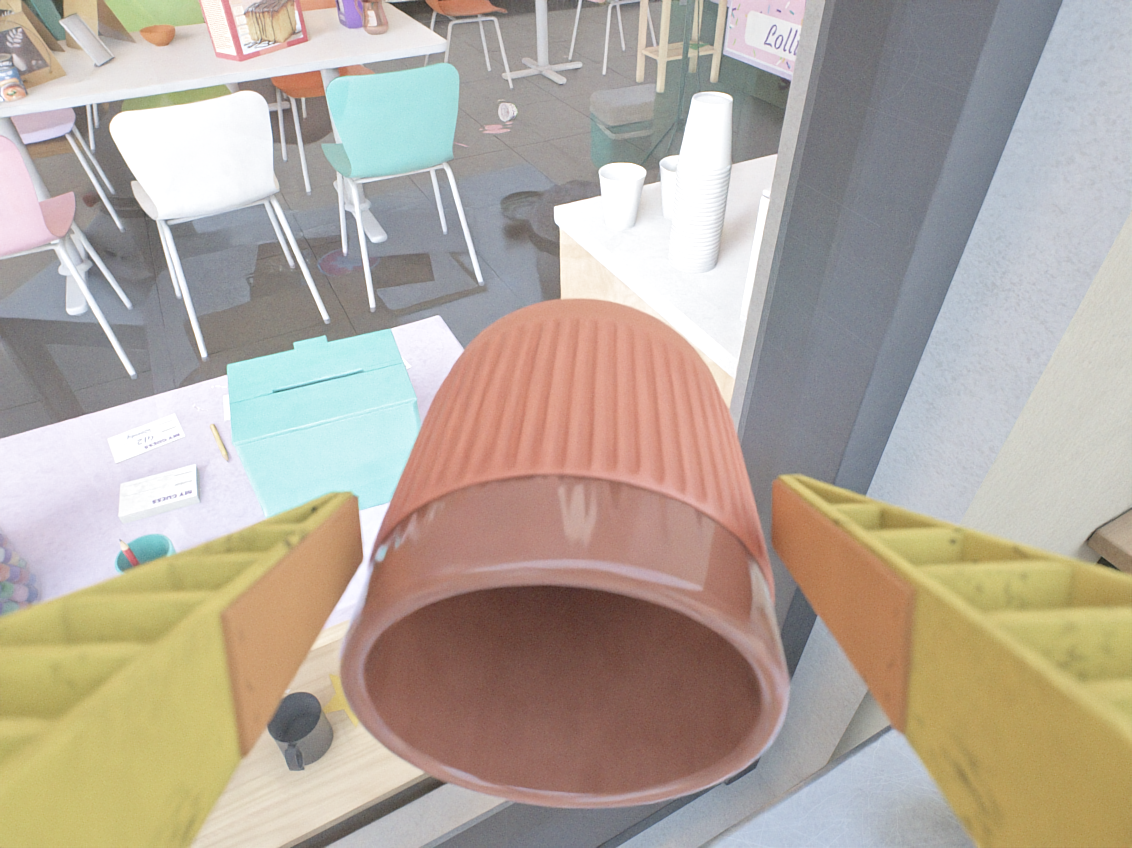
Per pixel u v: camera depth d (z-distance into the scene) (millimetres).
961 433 485
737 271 1040
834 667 709
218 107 1991
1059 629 67
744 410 620
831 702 734
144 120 1918
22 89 2147
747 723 126
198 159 2057
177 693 69
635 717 153
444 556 105
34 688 68
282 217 2365
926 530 95
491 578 100
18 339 2498
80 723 56
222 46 2422
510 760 147
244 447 759
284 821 1110
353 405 795
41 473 937
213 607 77
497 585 101
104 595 82
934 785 430
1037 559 84
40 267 2883
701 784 135
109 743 59
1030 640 68
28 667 68
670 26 5755
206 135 2023
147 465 946
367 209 3164
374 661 126
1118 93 341
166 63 2424
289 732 1208
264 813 1119
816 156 457
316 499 123
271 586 89
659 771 141
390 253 2940
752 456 632
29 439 987
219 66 2389
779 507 124
